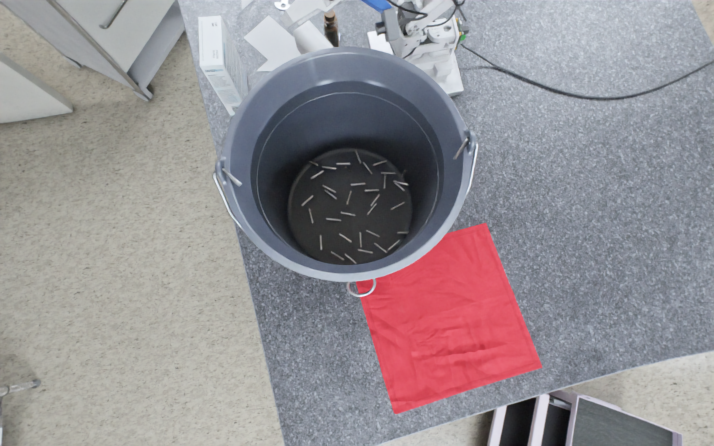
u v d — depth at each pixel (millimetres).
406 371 676
